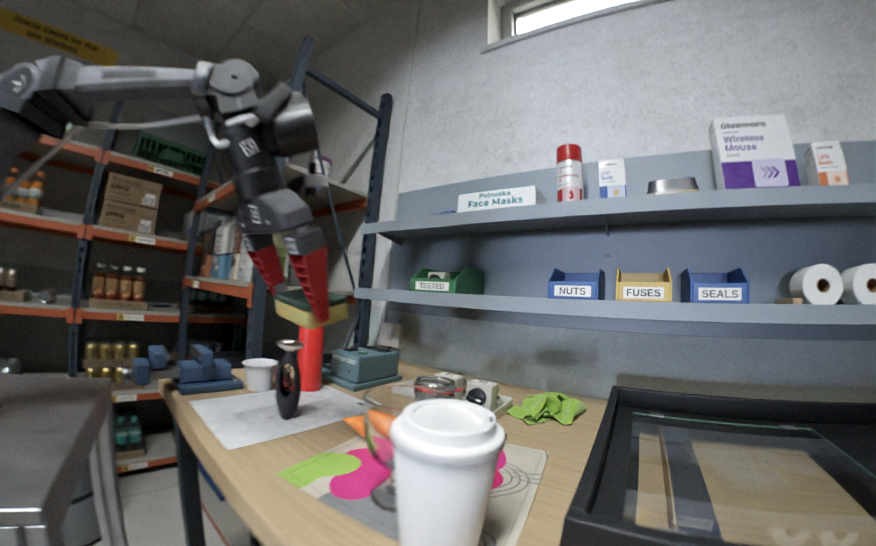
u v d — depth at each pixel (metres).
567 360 0.760
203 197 1.330
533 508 0.287
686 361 0.601
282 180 0.347
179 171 1.401
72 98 0.236
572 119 0.832
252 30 1.564
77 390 0.328
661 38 0.695
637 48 0.734
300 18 1.510
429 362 1.002
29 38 0.875
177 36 1.508
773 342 0.498
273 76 2.033
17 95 0.184
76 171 1.204
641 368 0.656
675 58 0.672
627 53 0.751
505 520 0.266
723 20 0.593
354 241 1.300
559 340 0.780
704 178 0.611
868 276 0.325
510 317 0.852
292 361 0.482
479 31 1.074
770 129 0.454
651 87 0.708
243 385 0.575
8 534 0.097
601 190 0.646
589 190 0.771
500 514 0.276
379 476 0.337
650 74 0.711
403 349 1.071
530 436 0.481
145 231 1.295
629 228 0.704
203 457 0.339
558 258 0.798
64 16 1.001
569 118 0.837
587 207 0.607
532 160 0.890
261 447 0.364
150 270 1.598
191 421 0.389
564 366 0.762
